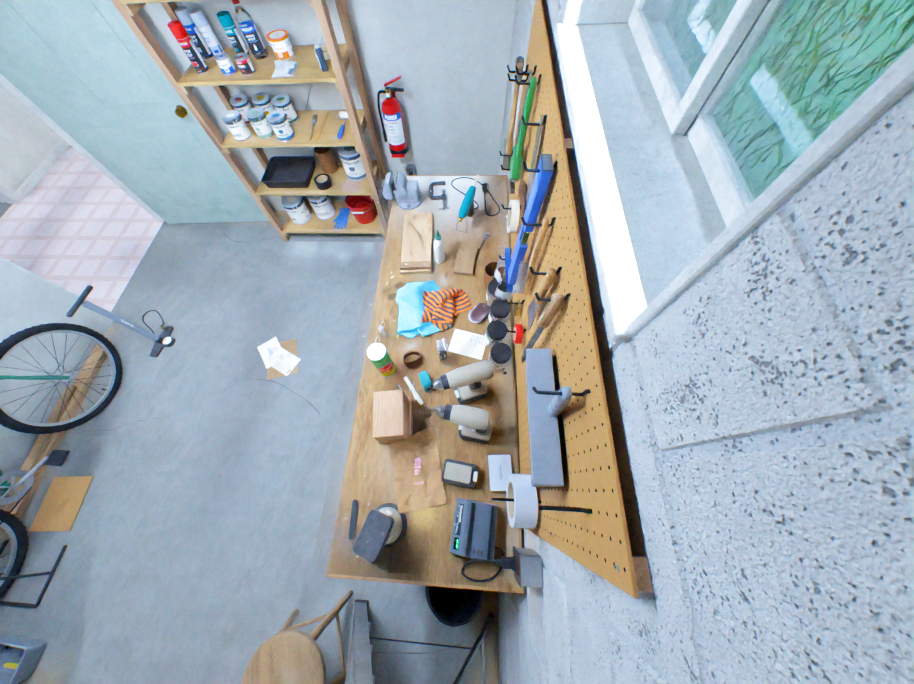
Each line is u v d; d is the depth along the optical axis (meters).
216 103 2.117
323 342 2.328
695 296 0.277
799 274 0.190
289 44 1.693
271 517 1.852
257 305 2.498
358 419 1.169
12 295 1.947
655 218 0.463
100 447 2.079
